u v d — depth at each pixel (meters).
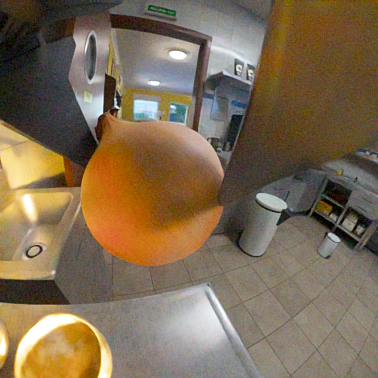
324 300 0.986
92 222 0.052
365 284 1.077
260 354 0.661
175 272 1.202
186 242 0.058
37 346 0.085
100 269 0.584
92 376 0.093
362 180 1.852
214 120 1.686
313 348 0.640
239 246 1.570
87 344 0.122
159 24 1.002
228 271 1.278
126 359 0.125
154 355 0.137
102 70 1.030
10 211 0.332
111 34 1.802
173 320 0.183
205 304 0.212
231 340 0.163
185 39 1.231
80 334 0.125
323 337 0.695
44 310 0.142
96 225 0.051
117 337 0.147
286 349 0.670
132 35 1.970
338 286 1.107
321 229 2.094
